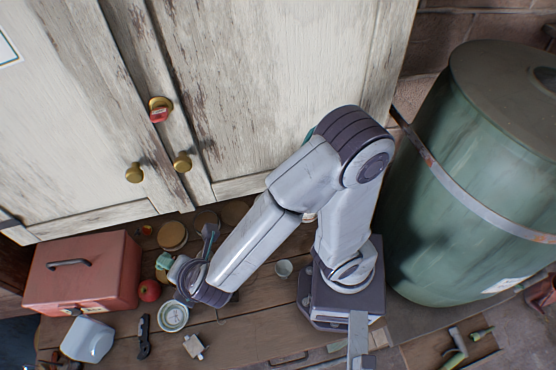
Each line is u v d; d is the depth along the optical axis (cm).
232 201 102.7
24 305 70.2
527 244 49.6
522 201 44.7
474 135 48.2
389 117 90.1
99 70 32.3
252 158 52.9
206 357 74.1
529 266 54.6
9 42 26.5
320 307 60.2
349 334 56.8
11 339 123.6
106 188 49.9
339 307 59.8
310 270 81.2
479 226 53.8
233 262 30.1
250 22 33.1
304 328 77.4
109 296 71.5
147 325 78.3
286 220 27.1
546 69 49.6
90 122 38.5
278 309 81.0
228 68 37.5
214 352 74.8
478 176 49.3
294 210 27.2
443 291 77.2
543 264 54.3
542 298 139.3
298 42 36.7
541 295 139.6
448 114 53.3
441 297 81.6
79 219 53.8
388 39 38.0
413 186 67.2
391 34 37.4
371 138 23.8
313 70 40.7
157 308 82.7
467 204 53.4
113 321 80.6
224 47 35.0
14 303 81.3
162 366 72.9
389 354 145.2
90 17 26.4
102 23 27.3
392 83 44.8
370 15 35.2
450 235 60.7
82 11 25.7
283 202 26.0
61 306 70.6
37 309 73.8
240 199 104.7
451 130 52.5
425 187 63.0
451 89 54.0
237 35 34.1
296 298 82.6
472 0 60.6
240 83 39.9
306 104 45.6
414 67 75.6
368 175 26.3
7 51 27.1
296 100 44.5
